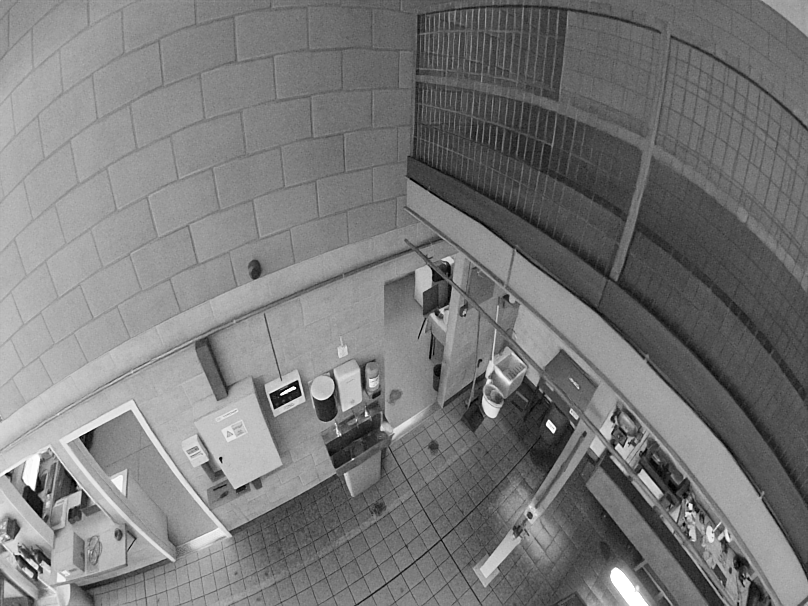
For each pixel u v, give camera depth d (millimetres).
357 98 1694
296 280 2035
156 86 962
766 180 870
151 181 1158
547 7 872
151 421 1686
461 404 4328
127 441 3282
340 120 1703
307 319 2237
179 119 1128
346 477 3083
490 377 4356
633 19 576
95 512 1674
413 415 4189
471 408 4141
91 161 851
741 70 274
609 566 2485
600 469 1097
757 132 832
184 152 1224
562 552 2747
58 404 1052
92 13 497
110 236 1088
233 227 1598
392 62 1695
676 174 1825
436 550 2919
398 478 3530
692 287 709
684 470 742
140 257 1269
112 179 986
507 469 3585
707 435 656
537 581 2568
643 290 921
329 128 1687
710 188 532
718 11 741
